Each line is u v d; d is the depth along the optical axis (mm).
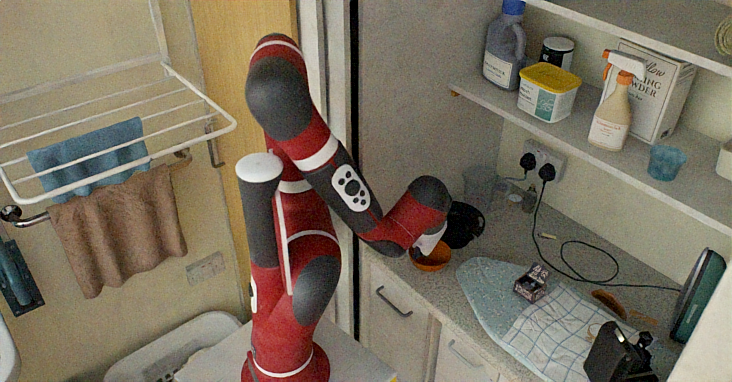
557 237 1814
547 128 1456
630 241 1748
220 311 2371
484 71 1643
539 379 1415
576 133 1441
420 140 1681
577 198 1838
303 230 1253
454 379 1762
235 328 2338
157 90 1822
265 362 1300
